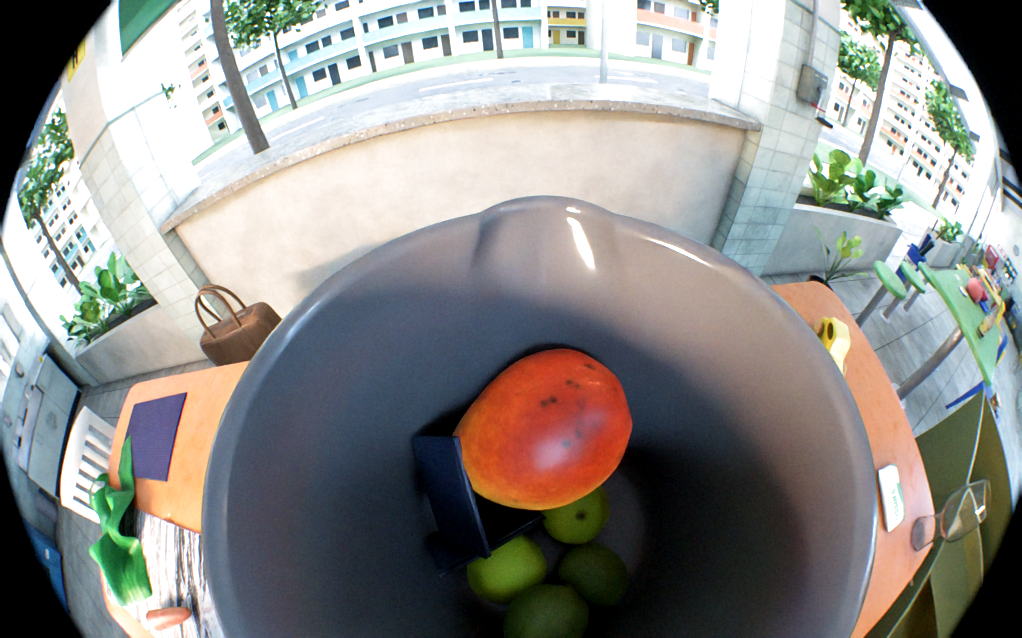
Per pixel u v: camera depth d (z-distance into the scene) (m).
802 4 0.356
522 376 0.227
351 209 1.080
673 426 0.256
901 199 1.131
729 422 0.197
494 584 0.215
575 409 0.201
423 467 0.262
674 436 0.257
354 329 0.198
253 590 0.083
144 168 0.571
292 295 1.337
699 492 0.222
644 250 0.204
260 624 0.071
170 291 0.984
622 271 0.222
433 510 0.262
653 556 0.251
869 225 1.256
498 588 0.213
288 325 0.159
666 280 0.207
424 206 1.138
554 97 0.834
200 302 0.589
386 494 0.243
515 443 0.201
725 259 0.174
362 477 0.217
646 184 1.169
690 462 0.239
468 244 0.216
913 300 1.222
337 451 0.195
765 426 0.164
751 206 1.160
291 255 1.168
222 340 0.649
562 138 0.995
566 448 0.195
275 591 0.094
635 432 0.304
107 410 1.166
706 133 0.979
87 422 0.323
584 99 0.821
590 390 0.210
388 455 0.250
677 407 0.247
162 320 1.111
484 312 0.256
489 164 1.046
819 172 1.154
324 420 0.186
